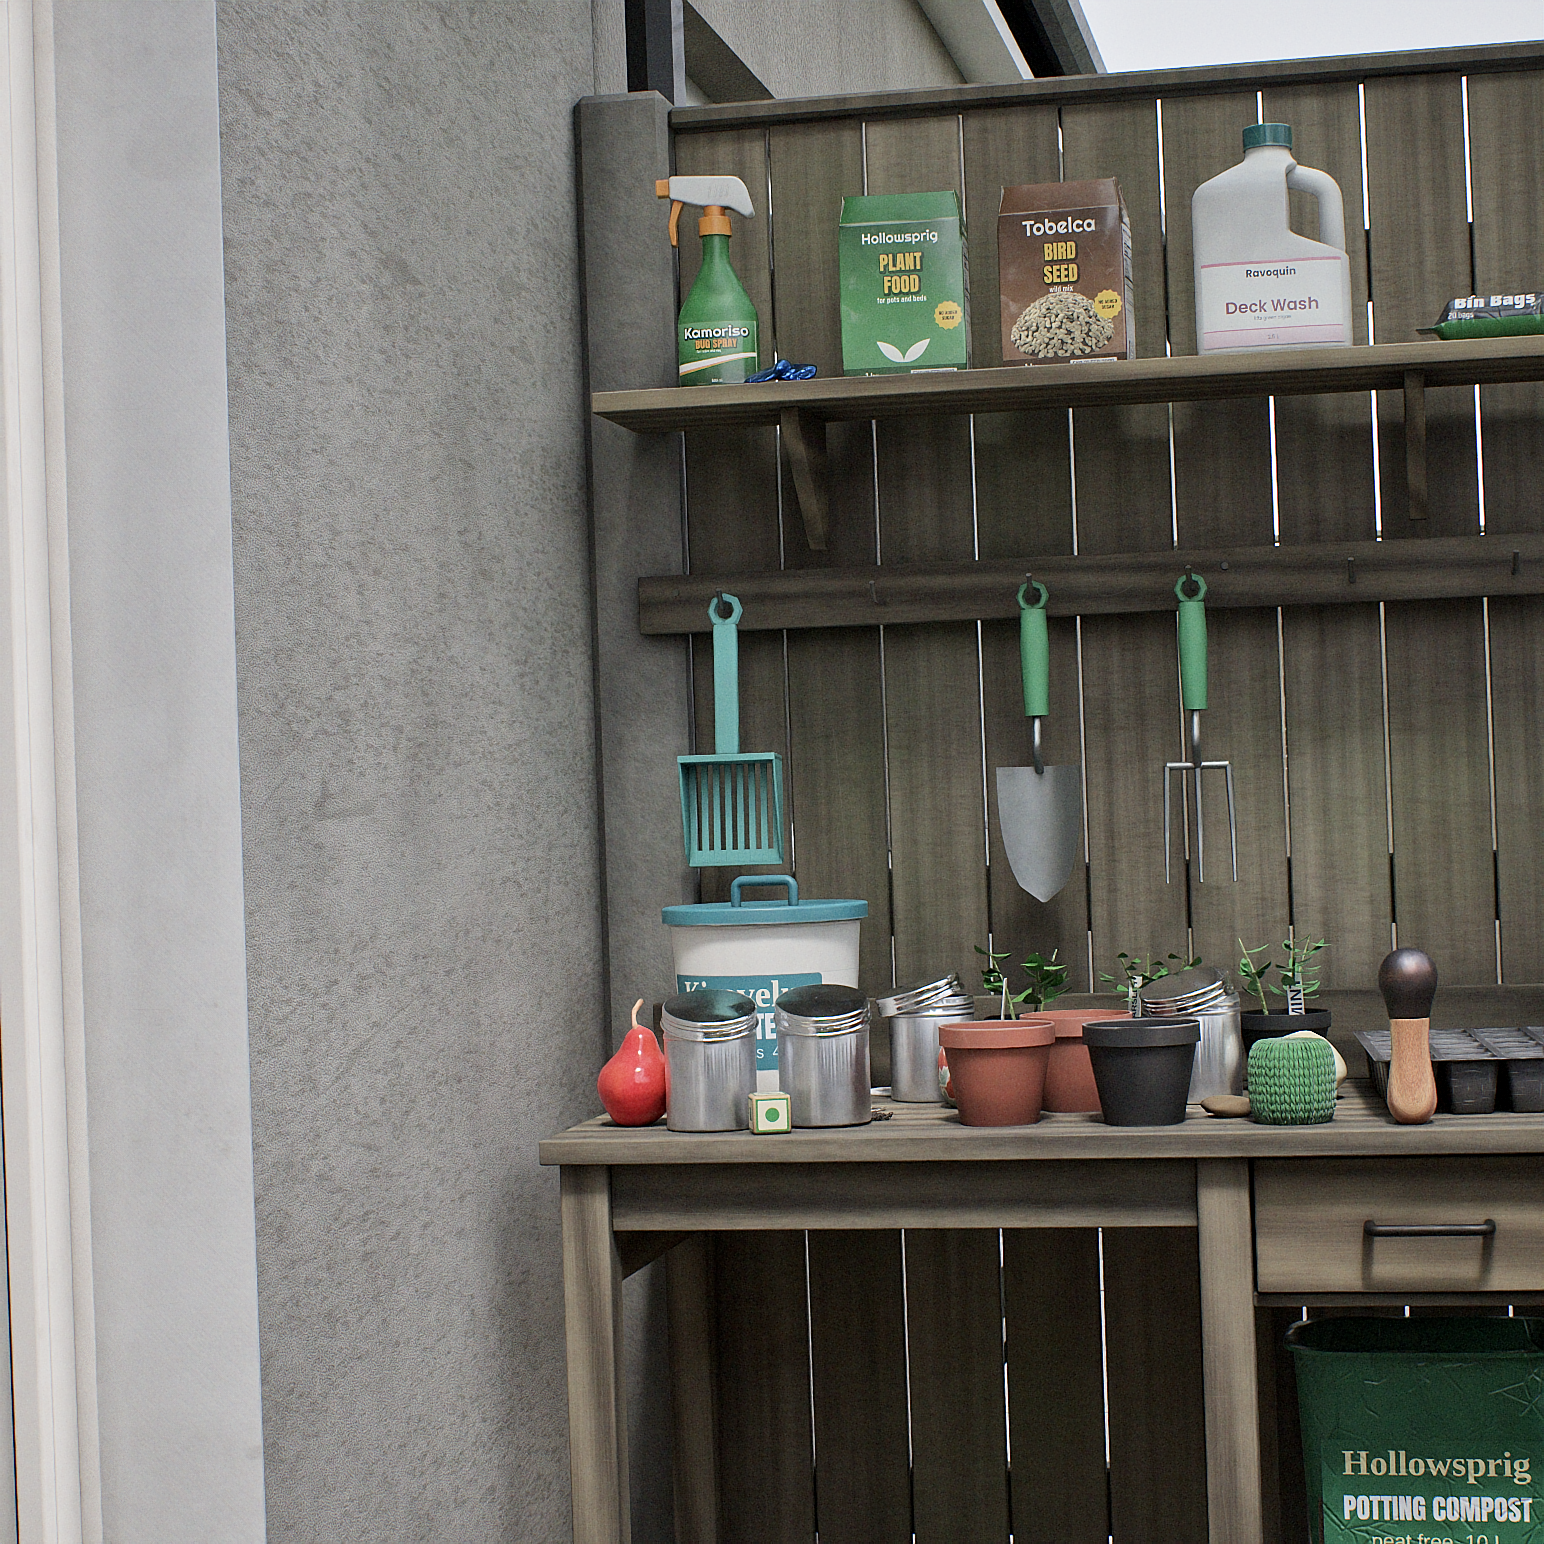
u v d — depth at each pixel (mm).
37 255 2242
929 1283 3162
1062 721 3136
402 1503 2515
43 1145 2200
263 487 2288
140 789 2230
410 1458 2540
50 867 2227
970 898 3155
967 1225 2688
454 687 2741
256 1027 2234
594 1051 3172
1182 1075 2681
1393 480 3072
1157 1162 2655
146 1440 2227
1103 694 3130
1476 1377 2706
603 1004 3215
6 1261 2184
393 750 2566
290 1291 2281
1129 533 3125
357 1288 2427
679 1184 2739
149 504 2229
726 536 3209
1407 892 3068
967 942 3155
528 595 2990
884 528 3174
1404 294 3070
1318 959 3086
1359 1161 2621
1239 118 3104
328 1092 2379
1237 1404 2629
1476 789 3055
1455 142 3061
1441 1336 2874
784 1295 3194
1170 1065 2671
